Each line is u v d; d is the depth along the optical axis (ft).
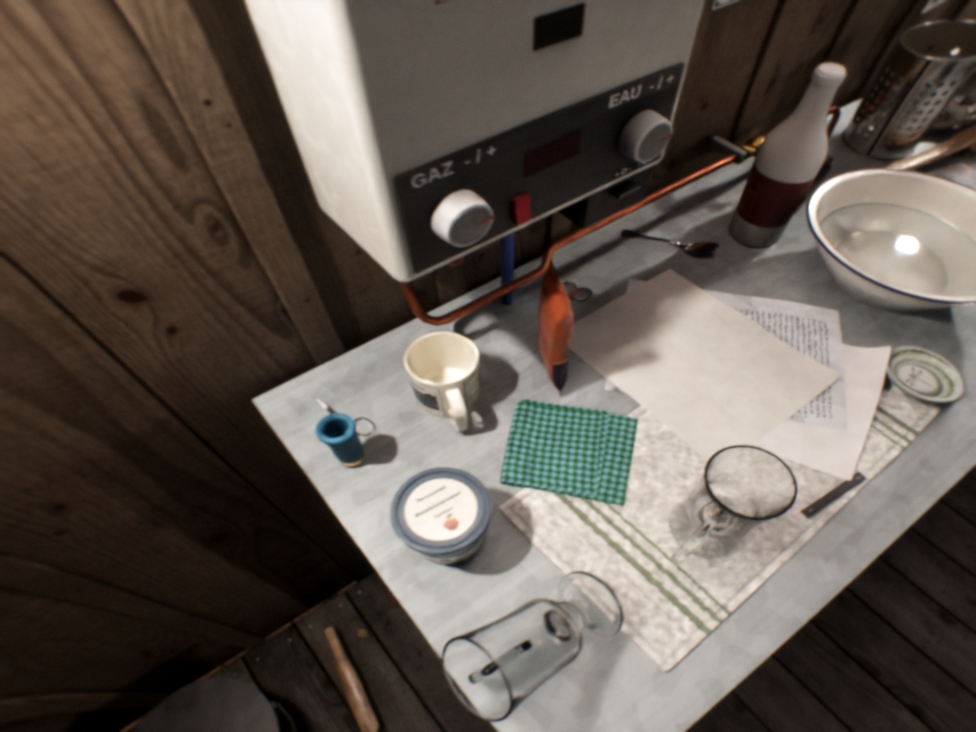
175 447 2.441
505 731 1.764
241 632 4.295
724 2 2.344
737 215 2.894
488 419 2.390
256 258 1.987
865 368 2.482
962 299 2.338
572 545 2.079
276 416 2.405
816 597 1.984
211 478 2.746
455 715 4.419
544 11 1.310
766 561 2.044
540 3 1.288
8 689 3.069
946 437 2.334
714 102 2.894
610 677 1.849
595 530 2.109
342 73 1.174
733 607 1.956
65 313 1.719
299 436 2.351
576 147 1.710
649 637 1.905
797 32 2.860
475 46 1.276
